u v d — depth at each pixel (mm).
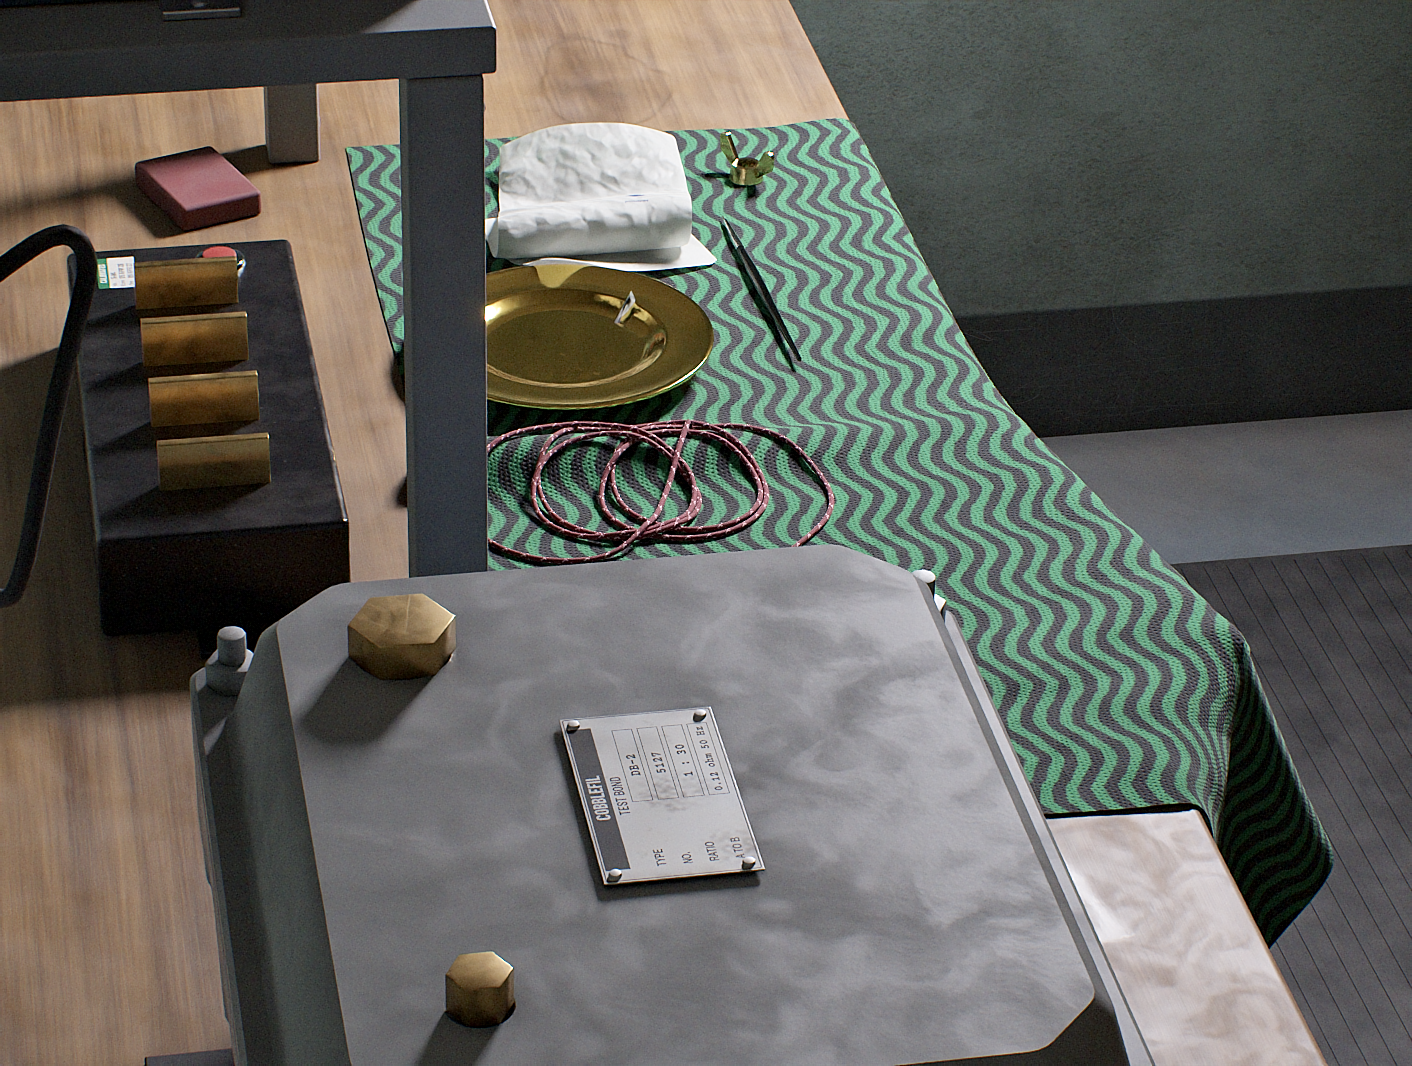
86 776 1751
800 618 1314
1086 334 3428
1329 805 2989
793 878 1187
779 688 1277
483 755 1240
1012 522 1956
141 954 1641
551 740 1248
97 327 2000
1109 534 1939
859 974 1147
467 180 1502
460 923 1164
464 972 1123
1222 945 1662
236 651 1341
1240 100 3335
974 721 1263
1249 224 3401
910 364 2093
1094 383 3456
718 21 2483
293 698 1266
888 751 1247
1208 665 1849
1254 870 1910
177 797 1739
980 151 3313
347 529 1843
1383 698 3117
